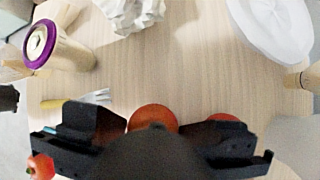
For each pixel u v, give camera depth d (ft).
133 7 0.502
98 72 0.691
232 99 0.638
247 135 0.260
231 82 0.642
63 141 0.248
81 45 0.536
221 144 0.248
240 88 0.637
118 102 0.677
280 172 0.588
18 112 3.405
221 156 0.248
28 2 2.943
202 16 0.664
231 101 0.638
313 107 0.687
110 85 0.683
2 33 2.990
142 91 0.671
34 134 0.240
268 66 0.628
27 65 0.333
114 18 0.546
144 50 0.678
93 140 0.271
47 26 0.327
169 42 0.671
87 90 0.692
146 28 0.682
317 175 0.220
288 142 0.406
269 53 0.409
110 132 0.370
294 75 0.527
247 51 0.640
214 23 0.659
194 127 0.397
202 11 0.665
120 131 0.449
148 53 0.676
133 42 0.684
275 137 0.508
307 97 0.594
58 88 0.708
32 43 0.323
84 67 0.580
